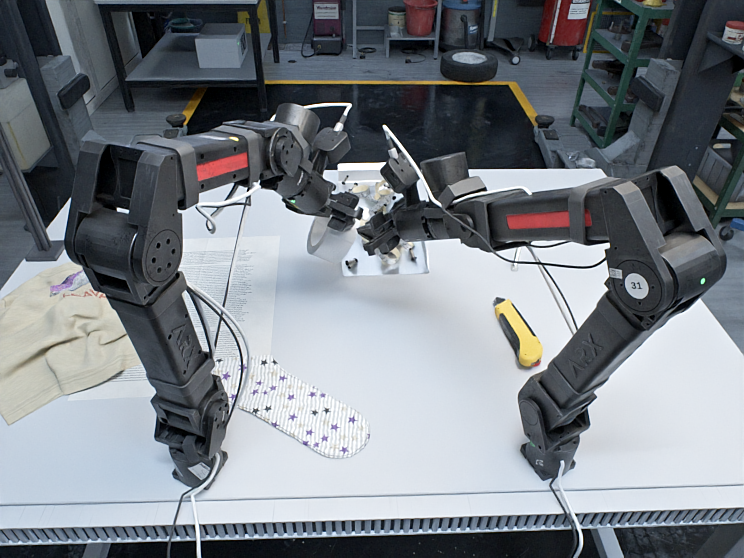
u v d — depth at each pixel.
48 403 0.820
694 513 0.716
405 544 1.549
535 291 1.038
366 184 1.345
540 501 0.712
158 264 0.492
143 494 0.709
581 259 1.119
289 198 0.795
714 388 0.859
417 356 0.904
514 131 3.747
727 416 0.817
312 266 1.089
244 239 1.158
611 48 3.211
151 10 3.511
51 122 2.459
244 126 0.658
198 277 1.057
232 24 4.152
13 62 2.268
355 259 1.074
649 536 1.574
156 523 0.682
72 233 0.489
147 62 4.051
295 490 0.716
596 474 0.740
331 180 1.361
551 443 0.697
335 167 3.305
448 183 0.726
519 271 1.085
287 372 0.868
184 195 0.532
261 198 1.290
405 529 0.713
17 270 1.067
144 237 0.468
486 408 0.823
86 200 0.484
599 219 0.517
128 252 0.471
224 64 3.958
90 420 0.797
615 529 1.590
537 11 5.131
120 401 0.824
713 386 0.862
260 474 0.733
